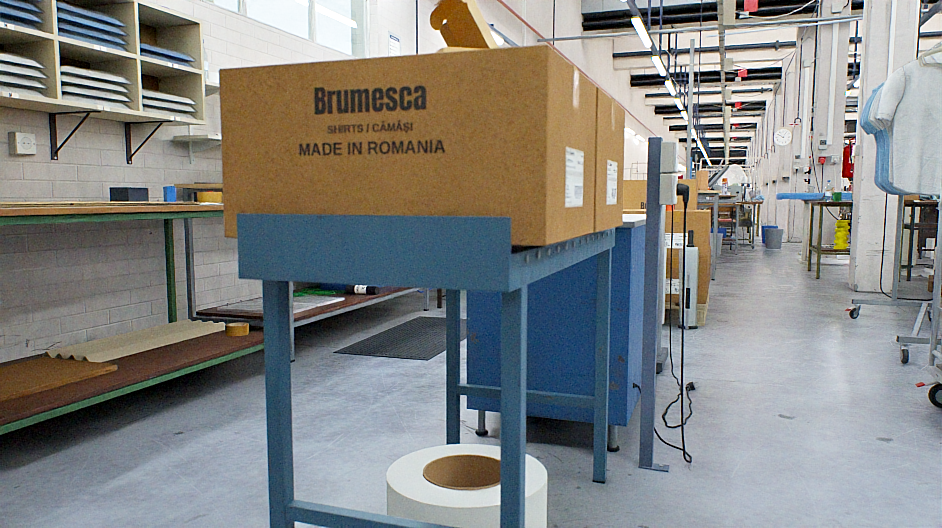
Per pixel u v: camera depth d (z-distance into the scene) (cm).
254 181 123.0
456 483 175.6
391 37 597.2
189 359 281.6
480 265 107.4
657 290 209.4
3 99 258.1
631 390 232.9
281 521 133.3
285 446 132.4
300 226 117.7
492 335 236.7
